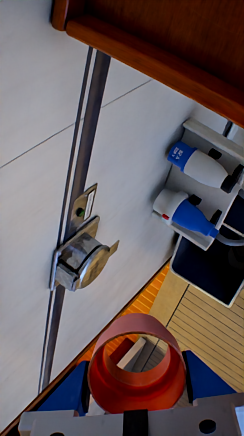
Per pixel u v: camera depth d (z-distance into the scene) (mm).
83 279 857
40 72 500
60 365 1355
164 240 1552
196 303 2034
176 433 153
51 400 199
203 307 2021
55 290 946
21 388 1151
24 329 923
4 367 951
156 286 2136
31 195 645
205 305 2006
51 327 1061
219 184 988
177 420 159
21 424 180
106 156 781
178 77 406
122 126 765
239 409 175
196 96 404
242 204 1559
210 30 398
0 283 716
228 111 393
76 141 664
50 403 197
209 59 415
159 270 1769
